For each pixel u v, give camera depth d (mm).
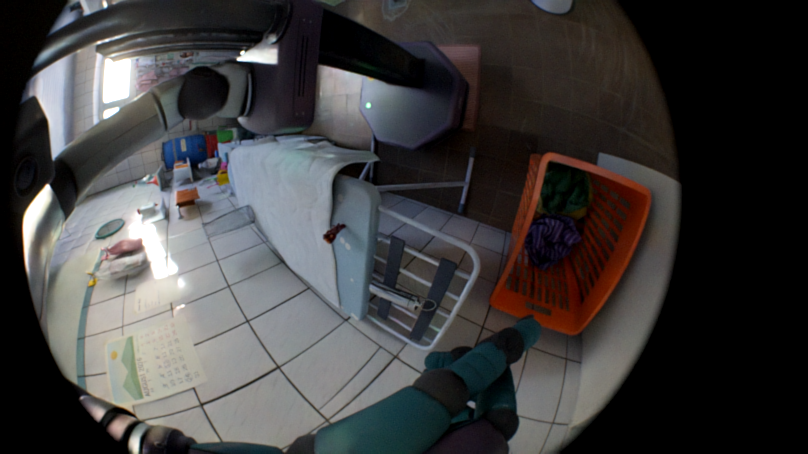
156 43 178
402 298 265
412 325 419
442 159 993
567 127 478
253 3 179
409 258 678
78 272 283
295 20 234
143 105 190
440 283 235
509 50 560
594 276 221
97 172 146
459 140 897
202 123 2087
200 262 593
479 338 346
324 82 1471
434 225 897
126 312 292
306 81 299
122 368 134
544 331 285
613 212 197
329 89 1453
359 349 365
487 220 879
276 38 239
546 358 209
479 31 621
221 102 327
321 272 440
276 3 200
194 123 1924
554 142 546
